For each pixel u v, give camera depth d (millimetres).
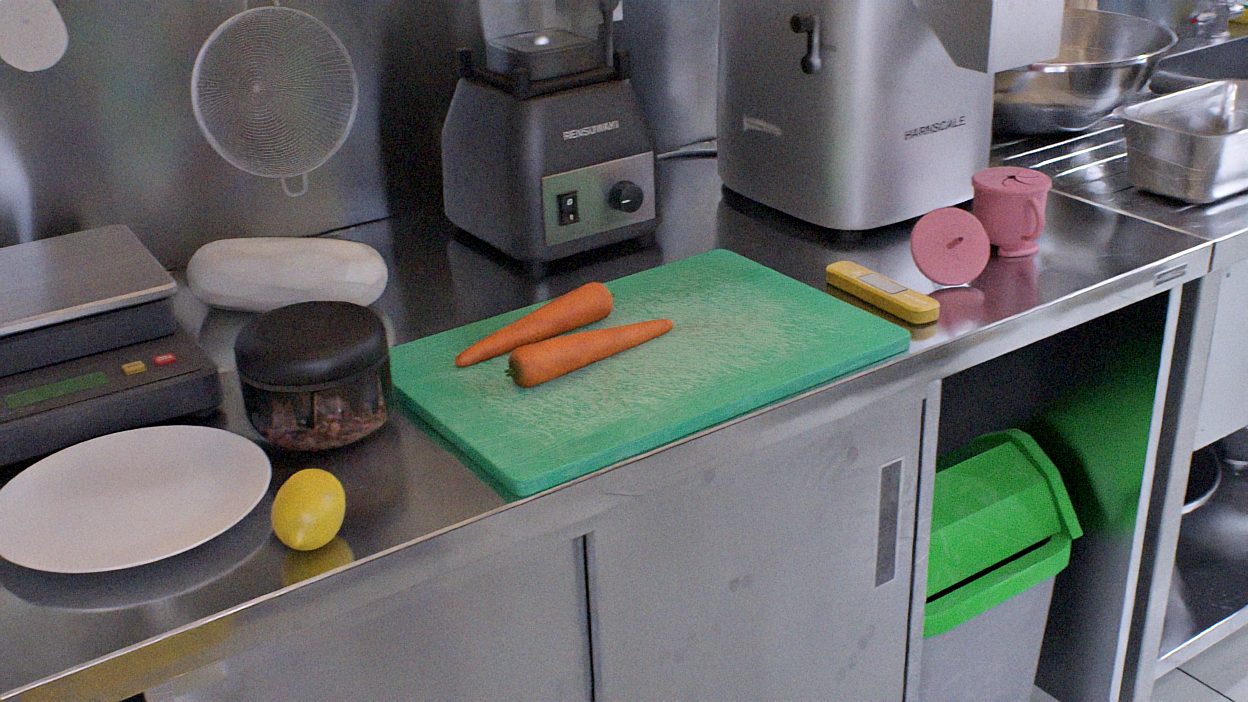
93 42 1441
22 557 1013
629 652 1273
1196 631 1918
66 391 1195
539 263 1533
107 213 1511
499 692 1224
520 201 1496
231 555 1036
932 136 1570
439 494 1105
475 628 1181
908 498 1437
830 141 1534
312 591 1006
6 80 1406
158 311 1279
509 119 1487
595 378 1251
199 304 1480
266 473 1109
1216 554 2085
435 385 1250
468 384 1250
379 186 1690
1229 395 1726
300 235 1652
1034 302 1406
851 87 1498
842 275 1444
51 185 1467
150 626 959
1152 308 1611
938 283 1447
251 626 986
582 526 1179
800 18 1466
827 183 1556
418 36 1650
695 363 1272
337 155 1643
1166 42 1909
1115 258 1506
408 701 1166
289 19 1552
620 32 1813
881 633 1493
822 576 1399
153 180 1528
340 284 1411
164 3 1469
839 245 1571
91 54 1444
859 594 1446
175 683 1001
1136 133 1672
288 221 1637
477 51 1702
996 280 1461
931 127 1563
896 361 1297
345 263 1412
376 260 1429
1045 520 1753
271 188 1610
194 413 1248
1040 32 1432
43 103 1434
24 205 1458
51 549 1033
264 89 1523
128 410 1198
